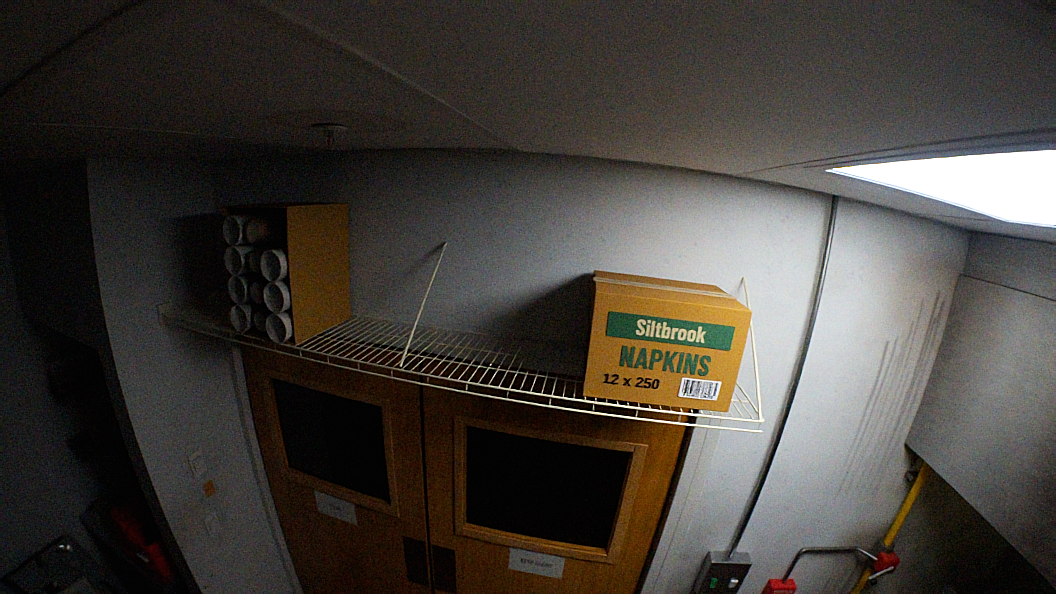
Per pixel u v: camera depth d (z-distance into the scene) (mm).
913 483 1036
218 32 216
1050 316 520
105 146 622
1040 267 563
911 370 957
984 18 95
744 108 357
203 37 218
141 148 734
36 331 1225
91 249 849
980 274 772
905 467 1030
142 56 224
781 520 1174
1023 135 171
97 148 629
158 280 1103
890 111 245
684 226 1019
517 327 1184
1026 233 544
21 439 1123
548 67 329
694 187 988
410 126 713
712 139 548
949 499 1013
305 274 1016
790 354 1038
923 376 951
